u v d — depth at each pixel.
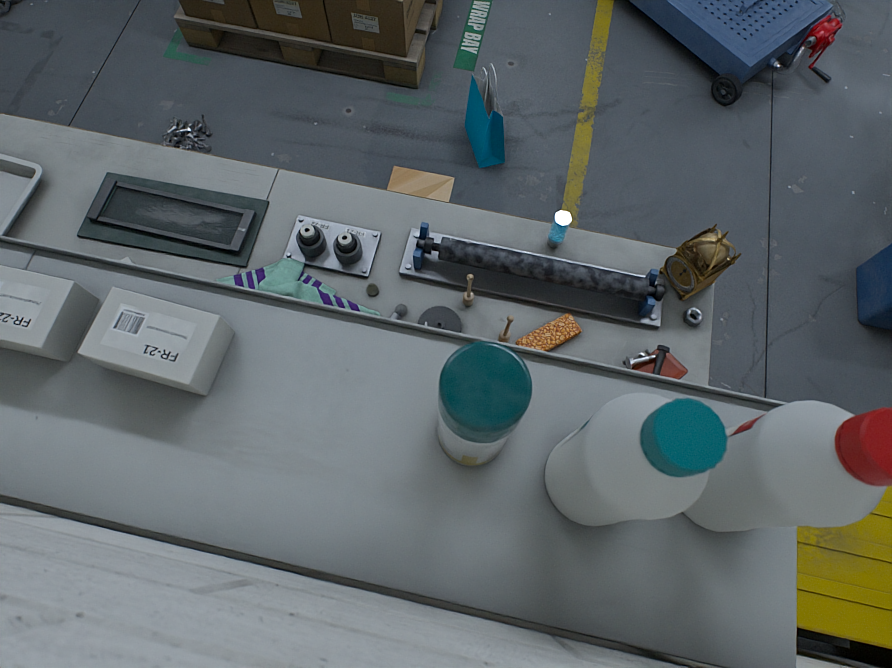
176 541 0.547
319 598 0.393
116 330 0.530
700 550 0.518
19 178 1.156
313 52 2.314
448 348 0.580
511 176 2.237
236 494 0.525
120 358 0.521
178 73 2.378
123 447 0.538
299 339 0.579
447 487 0.532
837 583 1.147
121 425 0.545
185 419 0.548
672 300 1.099
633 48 2.485
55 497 0.520
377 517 0.521
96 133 1.203
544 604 0.499
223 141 2.263
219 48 2.408
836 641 1.384
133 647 0.184
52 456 0.533
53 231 1.120
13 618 0.186
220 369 0.566
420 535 0.517
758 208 2.213
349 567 0.506
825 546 1.172
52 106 2.303
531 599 0.500
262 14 2.208
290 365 0.570
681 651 0.489
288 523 0.517
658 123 2.345
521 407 0.382
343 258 1.078
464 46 2.465
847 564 1.164
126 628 0.208
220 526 0.515
